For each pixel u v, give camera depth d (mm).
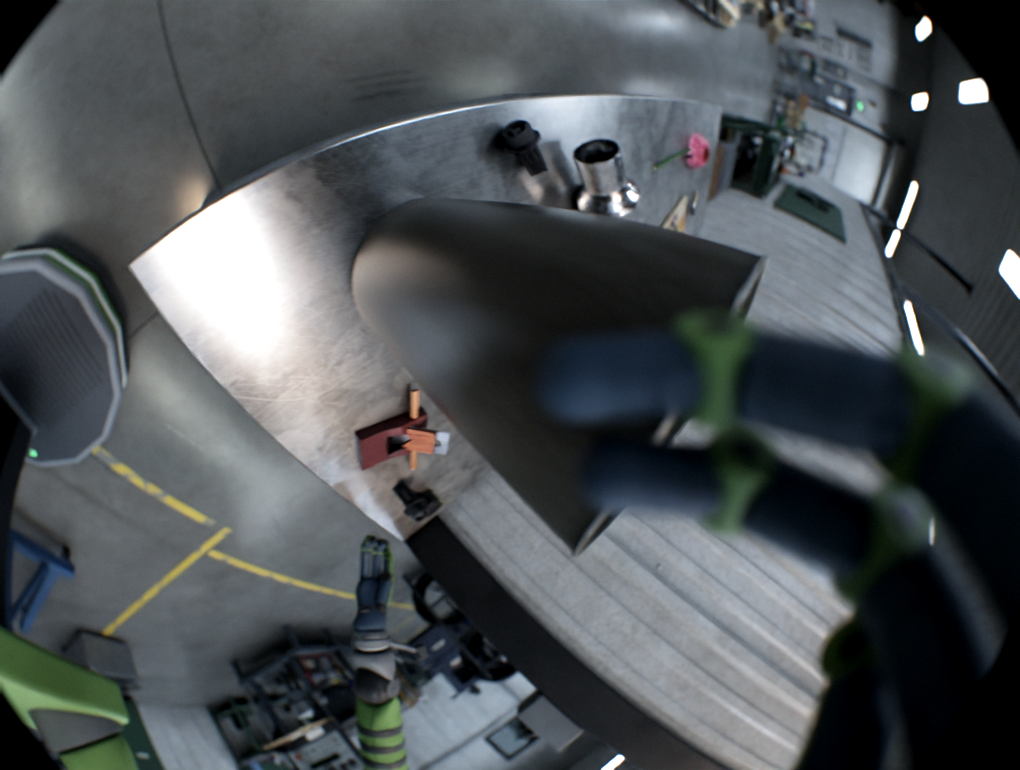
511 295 139
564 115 343
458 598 598
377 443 428
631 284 107
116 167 395
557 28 982
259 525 1457
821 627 384
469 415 175
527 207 184
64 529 552
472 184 328
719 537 605
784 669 363
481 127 290
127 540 851
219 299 218
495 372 144
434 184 300
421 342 197
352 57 678
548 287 128
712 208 1693
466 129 281
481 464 723
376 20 622
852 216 1898
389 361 393
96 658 540
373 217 279
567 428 116
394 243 233
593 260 121
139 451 820
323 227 252
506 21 852
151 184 511
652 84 1585
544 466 131
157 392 814
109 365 496
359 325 336
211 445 1072
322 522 1816
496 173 339
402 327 217
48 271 270
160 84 349
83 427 468
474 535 697
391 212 276
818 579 453
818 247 1377
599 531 247
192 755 1020
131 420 760
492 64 972
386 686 371
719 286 89
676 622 512
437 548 672
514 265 144
